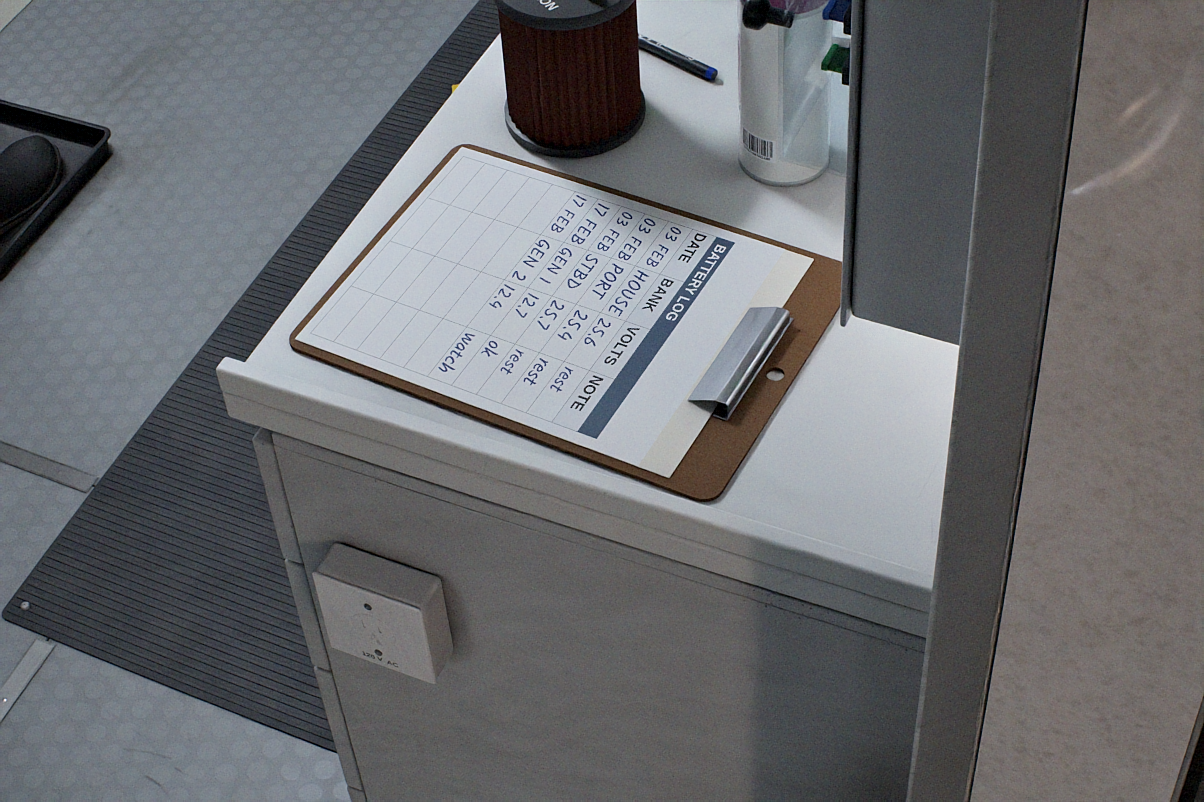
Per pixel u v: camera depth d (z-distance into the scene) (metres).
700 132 1.482
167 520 2.370
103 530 2.362
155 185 2.794
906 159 0.991
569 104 1.435
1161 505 0.829
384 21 3.033
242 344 2.567
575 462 1.267
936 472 1.251
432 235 1.409
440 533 1.327
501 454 1.244
